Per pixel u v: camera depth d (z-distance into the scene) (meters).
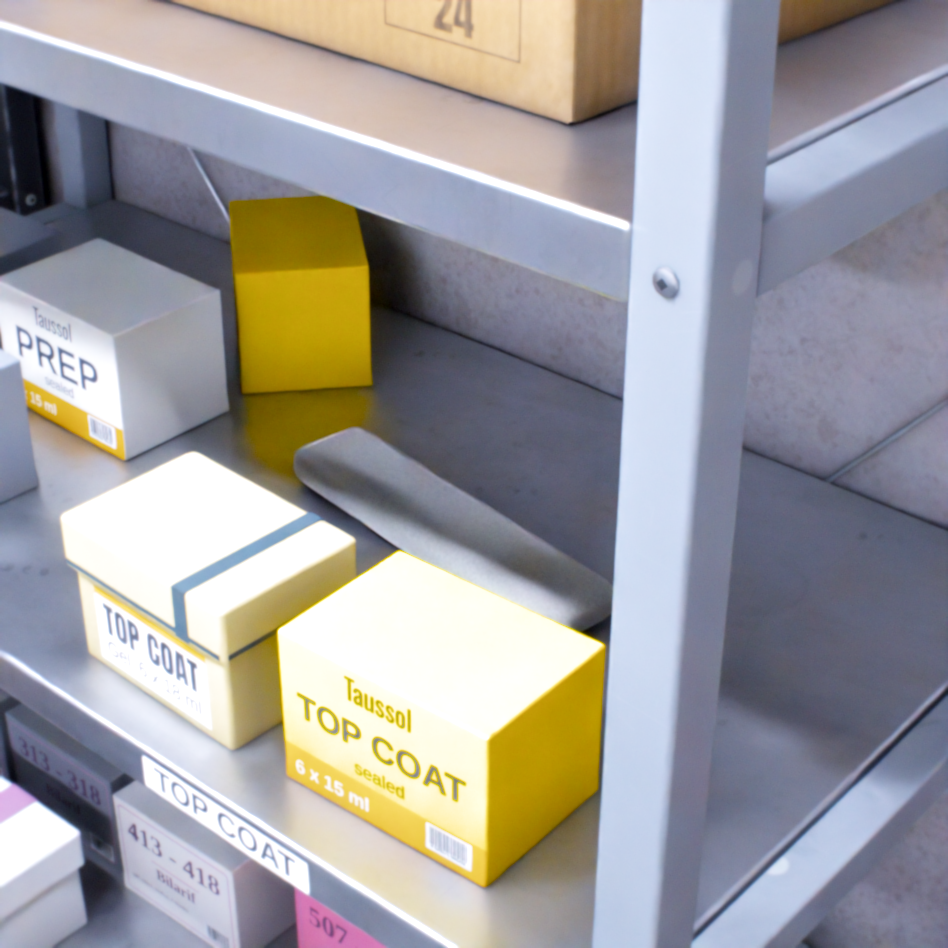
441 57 0.655
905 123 0.637
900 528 1.071
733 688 0.940
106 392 1.116
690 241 0.540
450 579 0.870
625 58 0.633
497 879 0.819
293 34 0.707
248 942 1.274
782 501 1.096
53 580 1.021
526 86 0.632
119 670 0.945
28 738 1.366
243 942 1.269
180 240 1.422
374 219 1.307
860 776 0.887
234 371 1.236
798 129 0.627
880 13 0.748
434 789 0.807
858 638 0.977
